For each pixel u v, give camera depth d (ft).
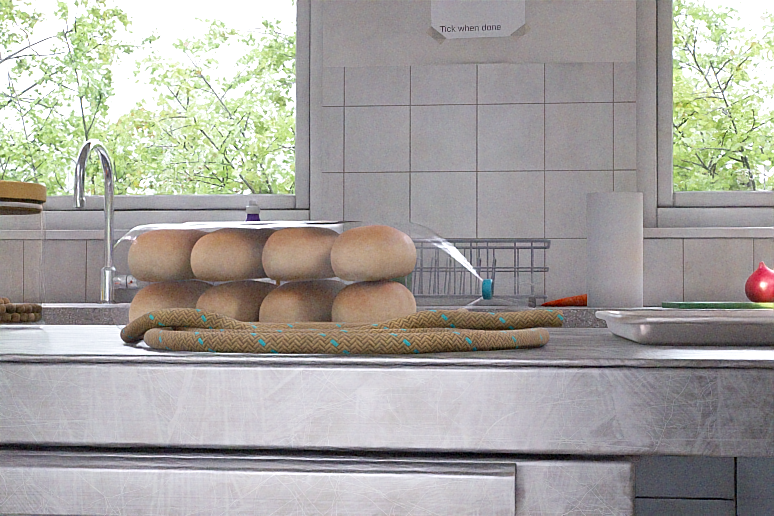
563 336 3.077
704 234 9.211
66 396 2.060
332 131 9.557
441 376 1.992
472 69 9.449
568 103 9.361
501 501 1.885
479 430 1.983
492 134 9.419
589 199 8.501
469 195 9.426
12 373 2.071
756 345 2.471
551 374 1.972
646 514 7.374
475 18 9.475
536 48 9.425
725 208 9.738
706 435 1.943
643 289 9.263
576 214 9.333
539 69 9.392
